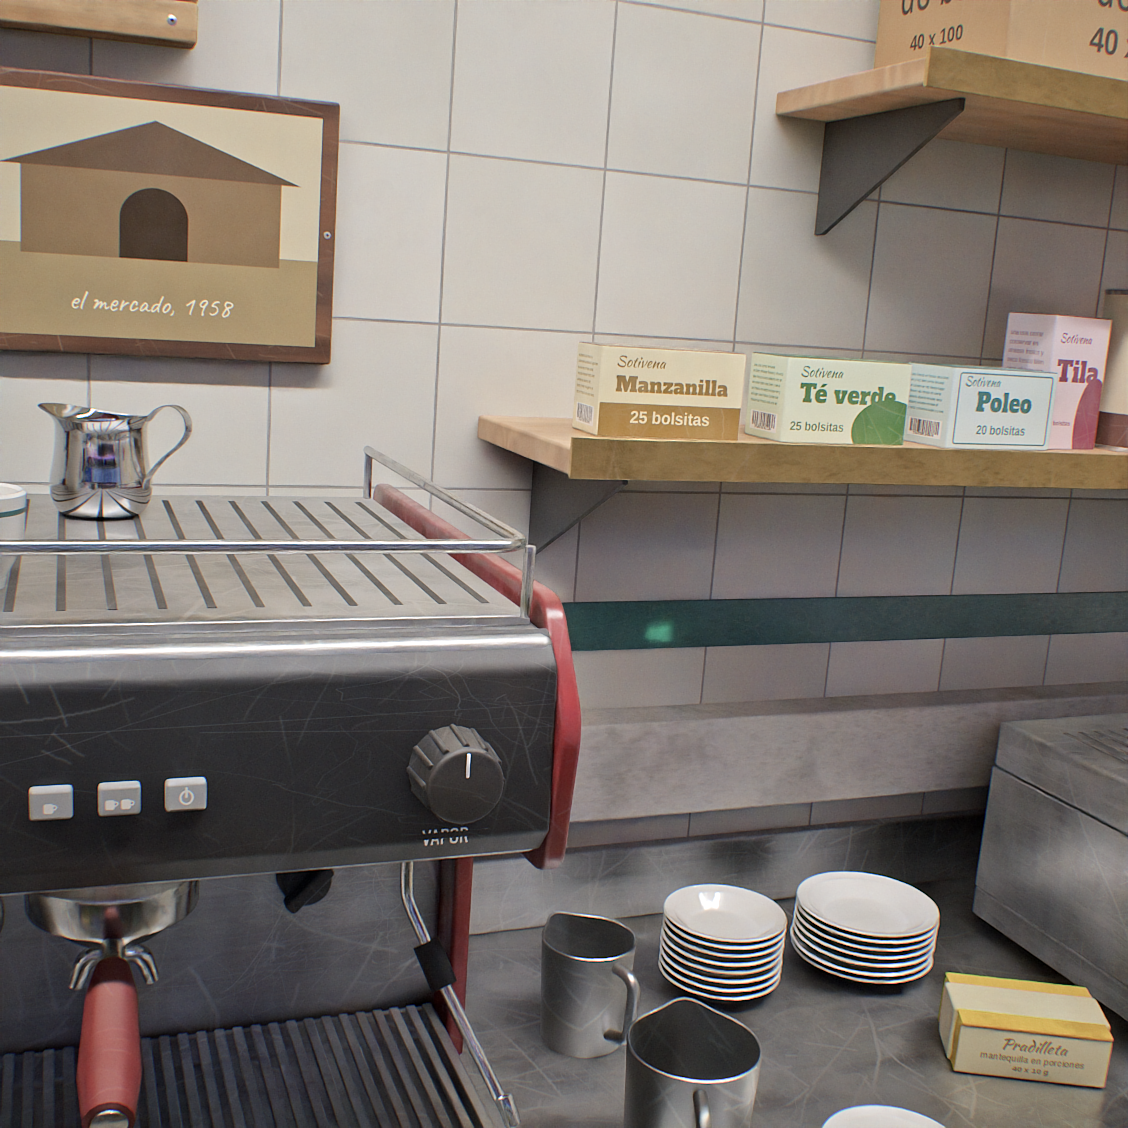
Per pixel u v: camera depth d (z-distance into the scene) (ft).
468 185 3.778
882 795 4.572
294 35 3.522
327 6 3.536
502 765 2.335
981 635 4.786
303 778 2.207
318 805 2.225
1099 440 4.297
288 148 3.529
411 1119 2.807
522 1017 3.786
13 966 2.778
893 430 3.836
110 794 2.073
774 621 4.453
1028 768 4.256
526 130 3.804
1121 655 5.069
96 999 2.173
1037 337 4.102
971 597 4.732
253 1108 2.667
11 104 3.267
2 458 3.488
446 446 3.922
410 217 3.739
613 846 4.399
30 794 2.030
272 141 3.510
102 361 3.527
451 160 3.745
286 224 3.570
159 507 3.280
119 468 3.017
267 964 2.986
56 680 2.043
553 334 3.966
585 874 4.359
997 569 4.760
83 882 2.136
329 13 3.542
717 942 3.854
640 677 4.326
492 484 3.999
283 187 3.546
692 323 4.121
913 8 3.855
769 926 3.970
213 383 3.643
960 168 4.348
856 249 4.273
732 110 4.017
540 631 2.377
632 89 3.890
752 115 4.044
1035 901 4.224
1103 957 3.940
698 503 4.264
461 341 3.870
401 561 2.824
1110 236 4.627
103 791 2.068
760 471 3.405
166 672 2.107
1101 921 3.948
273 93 3.535
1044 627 4.885
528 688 2.327
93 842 2.099
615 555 4.198
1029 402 3.999
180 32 3.324
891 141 3.795
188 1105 2.664
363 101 3.624
